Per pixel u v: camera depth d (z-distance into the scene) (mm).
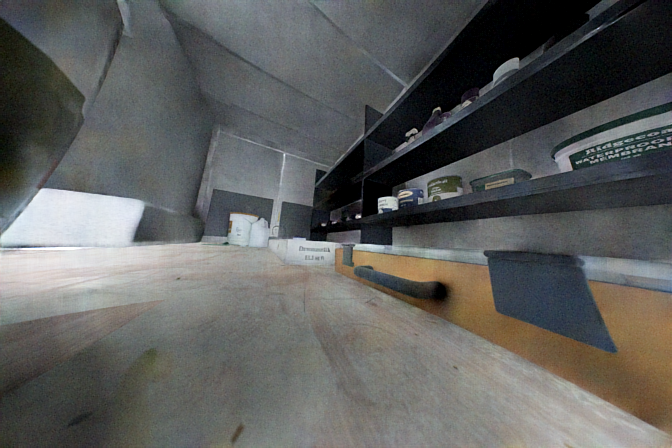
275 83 1570
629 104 631
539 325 101
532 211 659
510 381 95
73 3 99
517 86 570
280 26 1224
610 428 85
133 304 163
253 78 1586
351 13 1137
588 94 616
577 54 507
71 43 100
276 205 2420
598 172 418
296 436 60
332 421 64
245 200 2228
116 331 121
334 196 1861
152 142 1184
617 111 641
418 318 157
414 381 85
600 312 95
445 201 692
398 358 99
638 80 593
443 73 877
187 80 1522
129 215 771
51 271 307
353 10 1125
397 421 66
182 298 175
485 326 129
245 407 68
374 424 65
